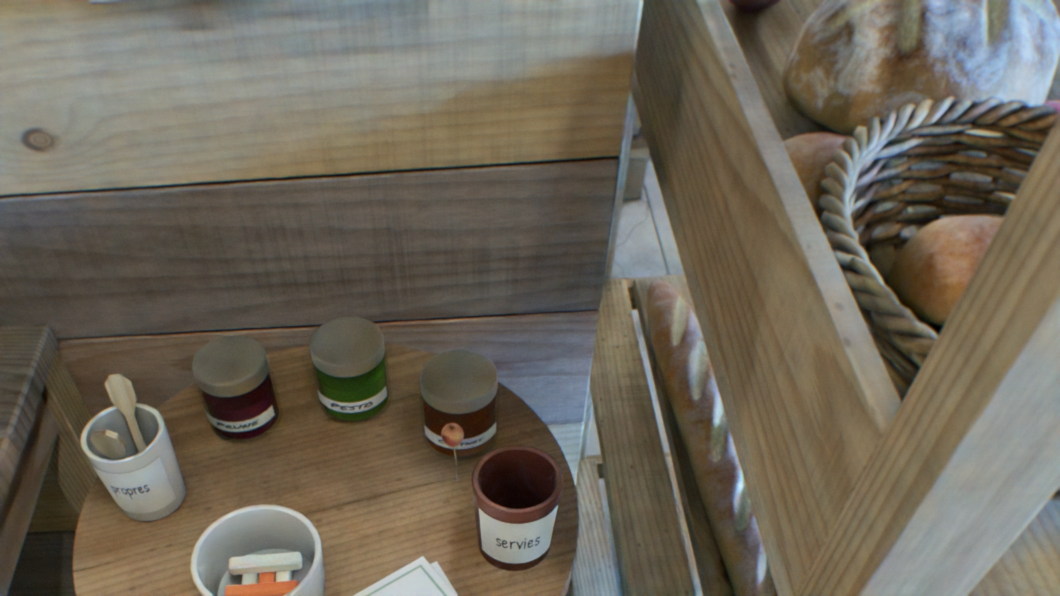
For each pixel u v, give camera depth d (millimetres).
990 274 278
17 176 642
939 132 558
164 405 722
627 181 2123
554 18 555
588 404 1365
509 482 599
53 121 609
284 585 580
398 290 726
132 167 637
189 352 781
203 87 590
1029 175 257
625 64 578
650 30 707
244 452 685
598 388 1057
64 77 584
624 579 907
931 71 596
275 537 614
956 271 517
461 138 620
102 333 763
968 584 372
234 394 647
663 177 684
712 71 551
